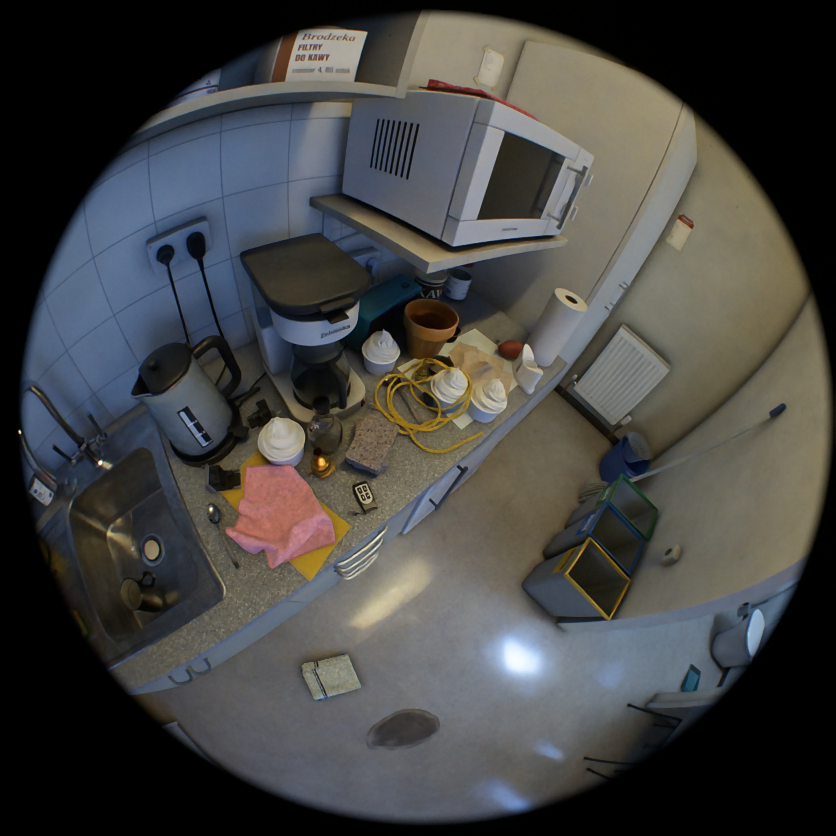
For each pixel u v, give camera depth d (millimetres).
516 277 999
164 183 288
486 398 680
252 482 527
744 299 910
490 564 1398
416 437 673
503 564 1409
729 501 751
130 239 309
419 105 316
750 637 743
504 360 891
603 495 1358
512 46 376
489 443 1116
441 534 1447
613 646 1185
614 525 1235
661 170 449
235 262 545
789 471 459
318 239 500
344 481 580
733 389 1176
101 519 455
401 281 787
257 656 920
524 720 921
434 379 715
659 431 1709
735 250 819
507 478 1709
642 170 491
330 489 564
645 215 599
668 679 1010
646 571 974
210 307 573
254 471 541
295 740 703
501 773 703
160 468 487
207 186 366
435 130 335
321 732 768
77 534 335
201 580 398
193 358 425
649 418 1734
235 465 543
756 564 417
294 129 391
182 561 528
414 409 706
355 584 1226
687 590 656
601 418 2041
